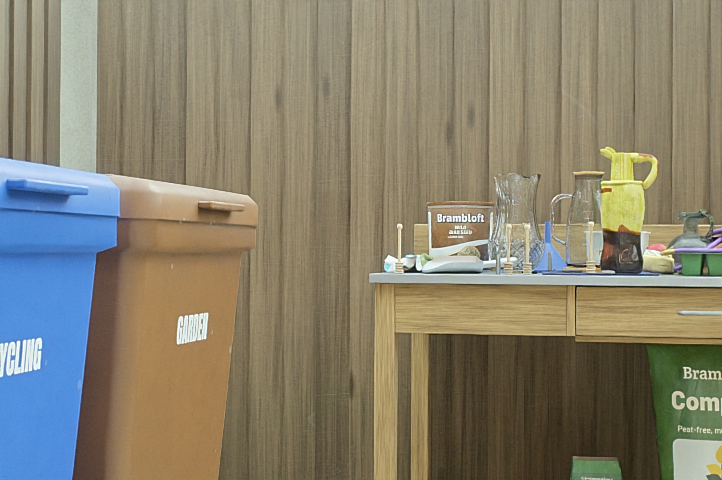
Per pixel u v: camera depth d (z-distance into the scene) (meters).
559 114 3.329
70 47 3.579
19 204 1.498
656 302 2.685
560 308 2.730
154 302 2.013
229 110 3.513
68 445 1.760
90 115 3.564
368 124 3.433
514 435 3.344
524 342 3.331
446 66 3.390
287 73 3.475
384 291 2.809
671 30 3.269
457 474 3.366
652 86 3.272
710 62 3.249
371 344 3.427
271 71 3.493
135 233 1.919
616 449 3.283
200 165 3.531
